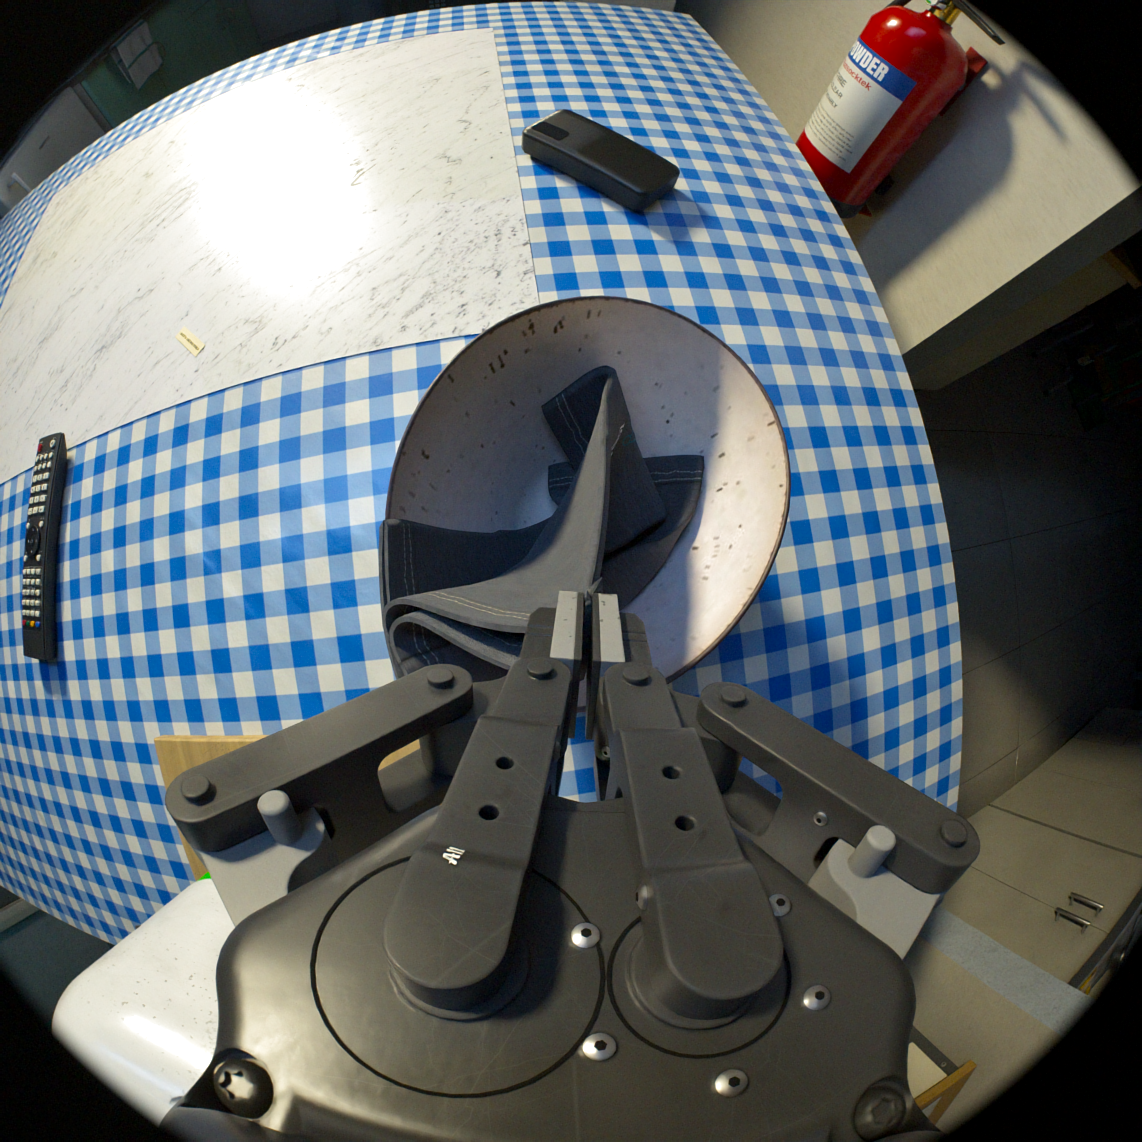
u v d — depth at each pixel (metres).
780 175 0.377
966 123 0.280
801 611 0.329
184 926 0.128
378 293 0.329
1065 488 1.276
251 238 0.327
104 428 0.300
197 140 0.337
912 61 0.221
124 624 0.289
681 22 0.418
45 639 0.261
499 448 0.268
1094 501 1.301
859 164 0.422
